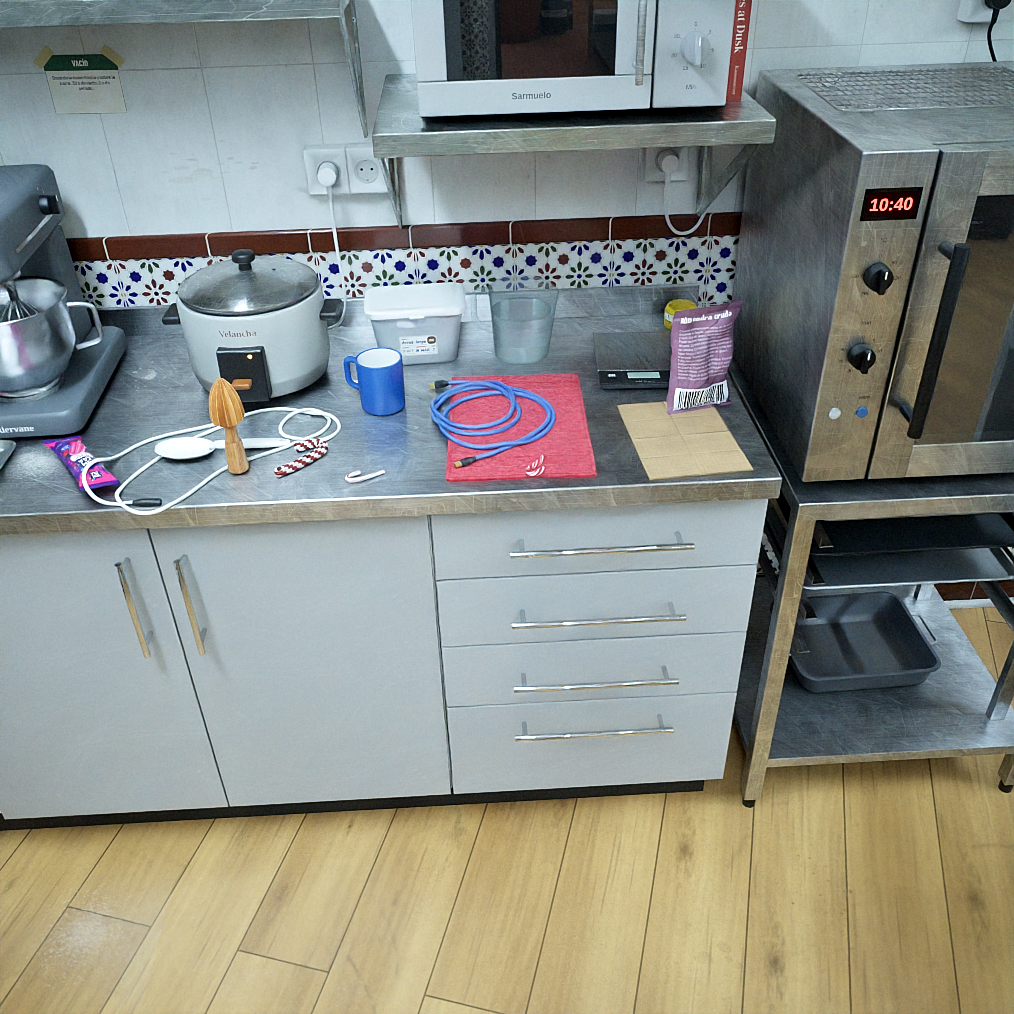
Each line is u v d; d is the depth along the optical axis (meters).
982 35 1.781
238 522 1.519
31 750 1.835
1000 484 1.636
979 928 1.840
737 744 2.218
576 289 2.002
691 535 1.619
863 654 2.224
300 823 2.069
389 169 1.845
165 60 1.735
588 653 1.763
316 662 1.741
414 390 1.787
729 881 1.933
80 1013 1.746
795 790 2.110
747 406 1.878
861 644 2.251
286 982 1.785
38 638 1.676
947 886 1.913
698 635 1.752
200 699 1.780
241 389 1.663
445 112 1.437
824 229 1.446
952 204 1.337
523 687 1.750
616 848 2.001
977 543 1.853
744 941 1.829
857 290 1.408
